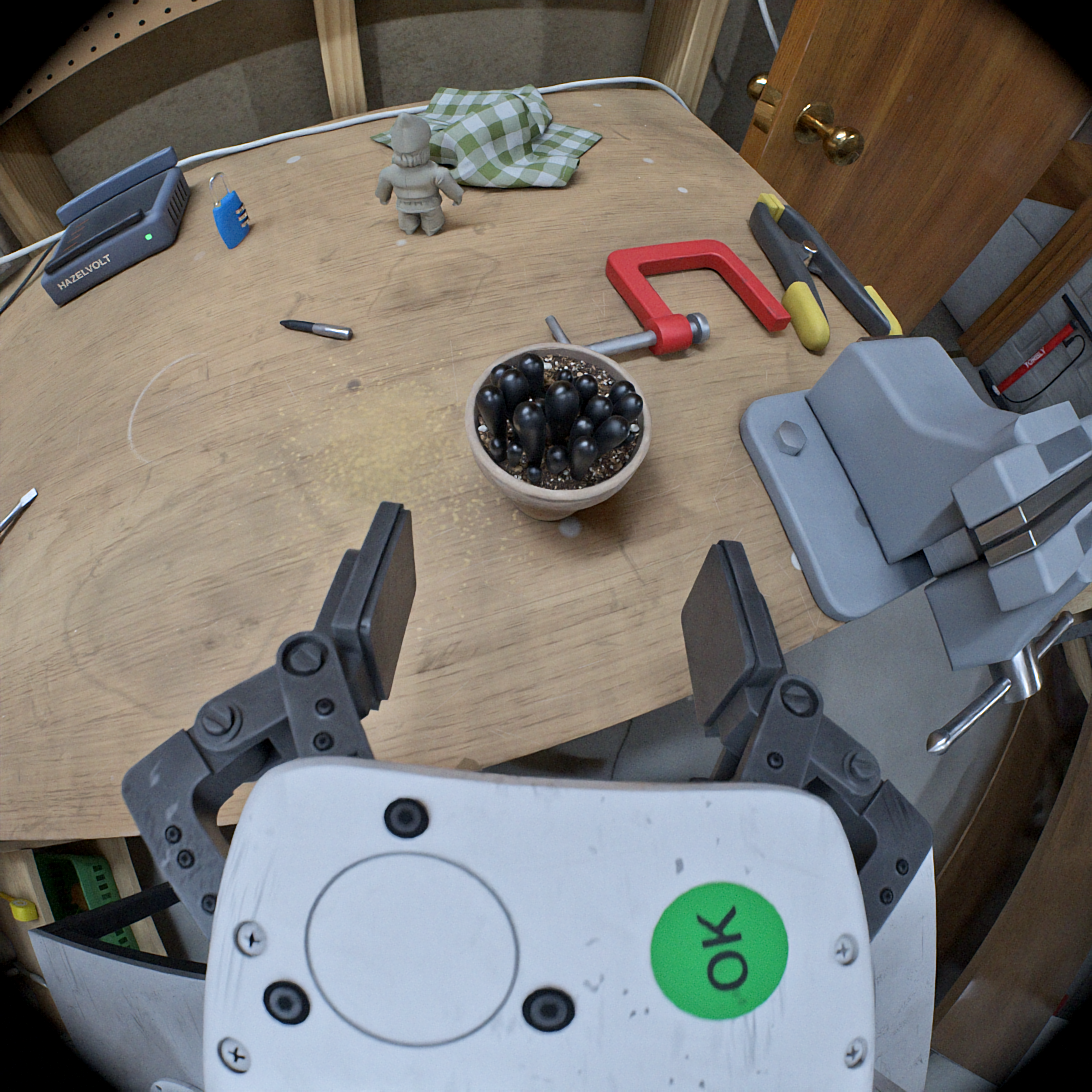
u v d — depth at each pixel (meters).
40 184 0.250
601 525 0.240
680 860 0.060
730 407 0.271
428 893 0.053
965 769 1.053
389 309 0.274
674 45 0.397
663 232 0.321
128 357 0.252
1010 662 0.179
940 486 0.184
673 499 0.248
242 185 0.320
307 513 0.229
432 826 0.061
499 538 0.233
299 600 0.215
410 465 0.241
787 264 0.299
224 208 0.257
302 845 0.055
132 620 0.200
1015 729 0.942
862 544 0.235
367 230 0.299
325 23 0.260
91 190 0.242
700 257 0.297
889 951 0.314
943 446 0.176
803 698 0.095
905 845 0.075
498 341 0.271
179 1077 0.196
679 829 0.065
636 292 0.273
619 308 0.288
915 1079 0.240
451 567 0.227
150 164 0.259
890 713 1.097
